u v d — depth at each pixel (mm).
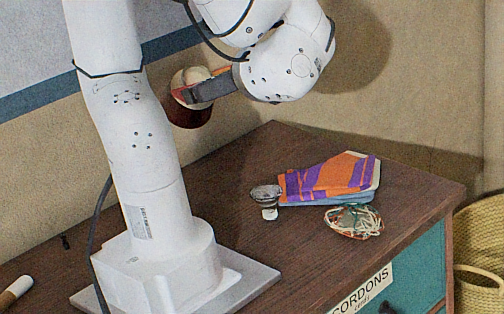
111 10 999
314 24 1034
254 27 967
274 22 997
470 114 2226
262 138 1507
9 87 1131
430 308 1450
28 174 1196
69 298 1111
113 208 1314
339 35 1673
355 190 1315
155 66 1322
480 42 2150
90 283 1158
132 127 953
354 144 1832
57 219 1260
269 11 973
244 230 1266
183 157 1431
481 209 2137
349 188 1318
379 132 1897
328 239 1248
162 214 1027
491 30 2140
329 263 1199
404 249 1309
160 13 1299
